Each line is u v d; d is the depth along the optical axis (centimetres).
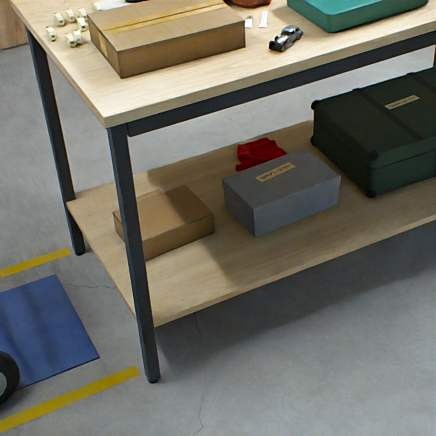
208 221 240.6
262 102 348.0
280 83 194.7
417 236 273.6
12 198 301.7
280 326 243.8
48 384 230.8
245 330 243.2
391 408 218.6
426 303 248.7
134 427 217.6
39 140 332.3
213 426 216.5
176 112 185.6
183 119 187.4
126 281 229.5
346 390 223.9
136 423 218.6
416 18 203.1
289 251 236.3
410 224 243.7
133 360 236.1
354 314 246.4
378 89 274.4
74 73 189.6
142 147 324.8
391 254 267.0
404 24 200.9
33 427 219.5
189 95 180.5
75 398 226.3
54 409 223.8
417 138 249.8
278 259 233.7
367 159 247.6
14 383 222.2
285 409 219.8
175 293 224.6
